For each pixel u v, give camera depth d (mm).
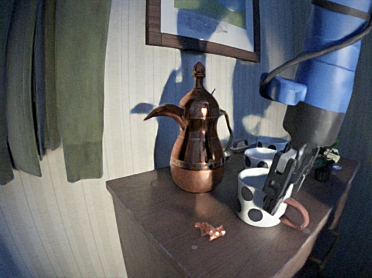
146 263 371
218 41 581
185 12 493
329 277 825
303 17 804
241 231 292
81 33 251
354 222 738
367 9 133
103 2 248
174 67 525
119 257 535
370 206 675
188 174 387
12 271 349
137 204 372
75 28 244
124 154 491
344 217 782
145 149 524
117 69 438
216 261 235
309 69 196
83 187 443
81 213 449
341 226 794
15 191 348
